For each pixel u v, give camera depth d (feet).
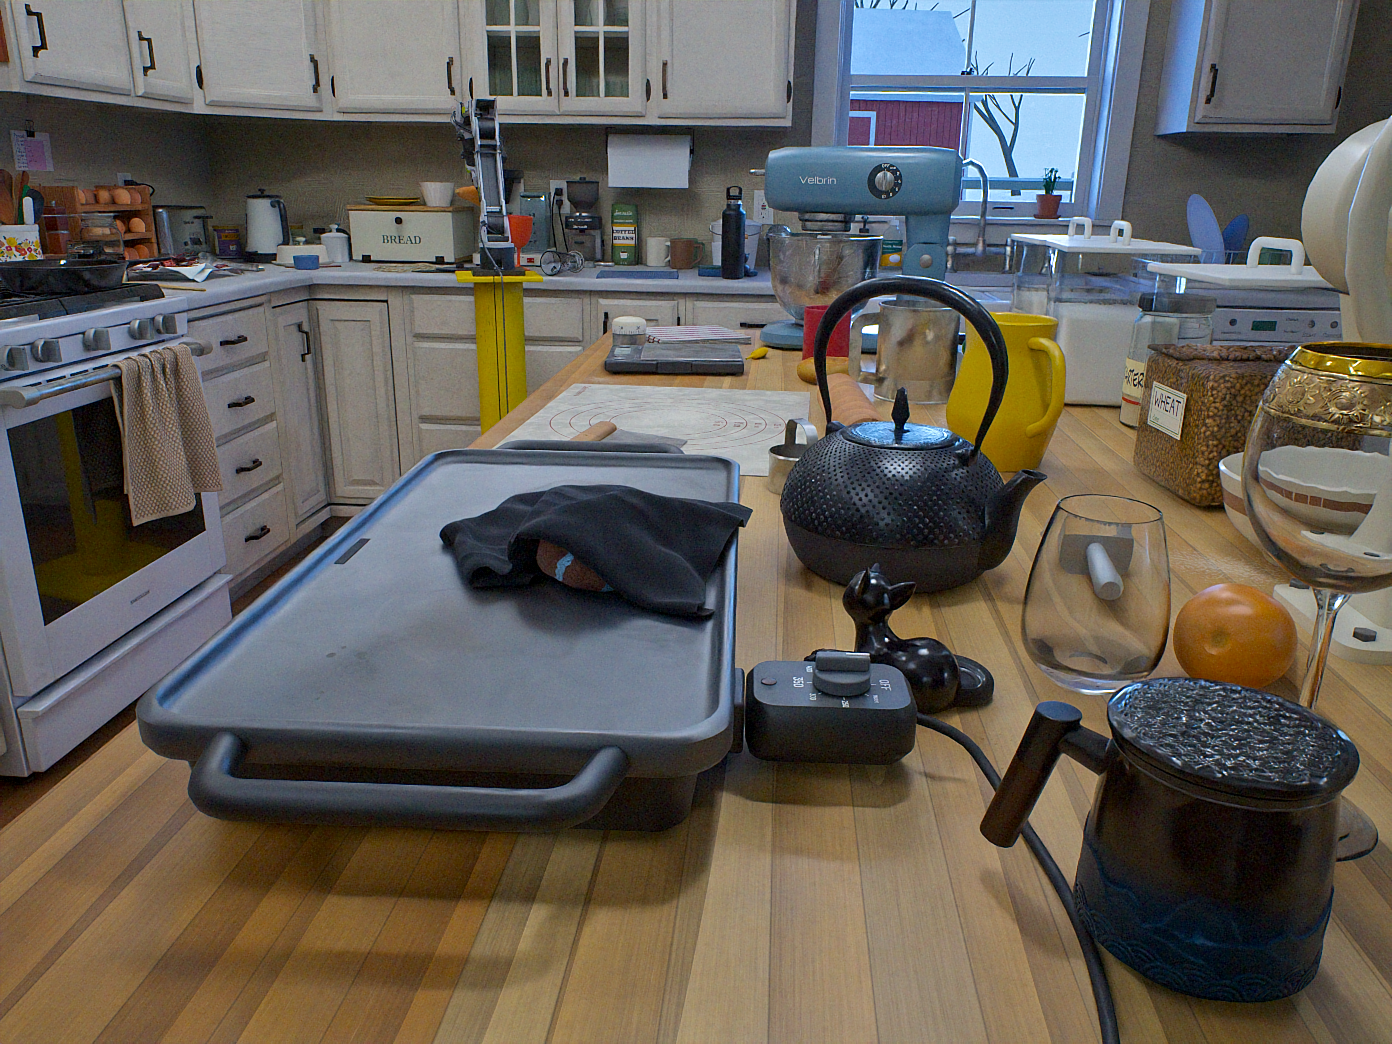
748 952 1.377
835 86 11.657
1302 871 1.216
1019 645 2.318
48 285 7.416
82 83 8.636
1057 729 1.409
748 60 10.731
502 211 9.420
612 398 4.863
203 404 8.042
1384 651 2.241
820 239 6.124
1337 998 1.315
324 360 11.080
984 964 1.363
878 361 4.966
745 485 3.515
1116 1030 1.229
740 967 1.350
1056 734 1.412
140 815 1.649
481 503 2.639
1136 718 1.317
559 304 10.651
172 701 1.606
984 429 2.511
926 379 4.835
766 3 10.556
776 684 1.787
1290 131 10.593
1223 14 10.255
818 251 6.052
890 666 1.861
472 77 10.990
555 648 1.826
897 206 6.126
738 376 5.512
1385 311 1.959
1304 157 11.567
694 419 4.442
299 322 10.728
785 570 2.745
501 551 2.202
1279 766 1.210
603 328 10.600
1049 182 11.887
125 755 1.819
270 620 1.916
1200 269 3.332
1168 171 11.716
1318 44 10.293
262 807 1.339
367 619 1.933
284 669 1.731
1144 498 3.444
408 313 10.843
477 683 1.694
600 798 1.376
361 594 2.049
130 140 10.984
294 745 1.497
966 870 1.550
